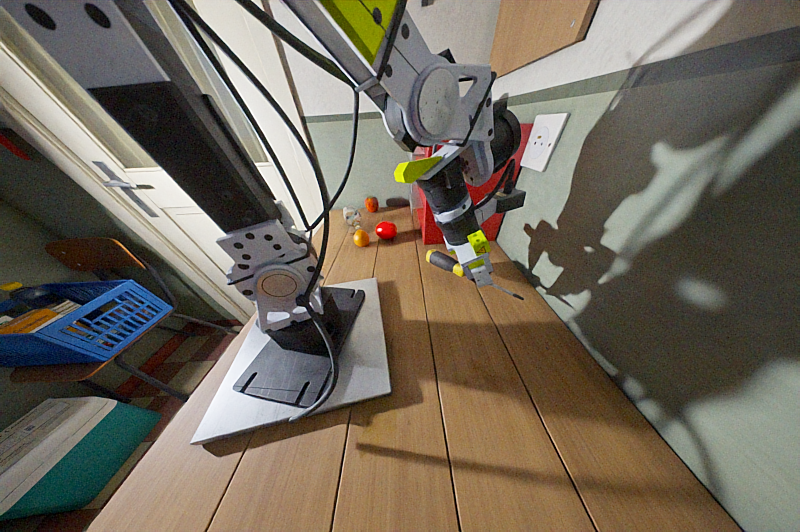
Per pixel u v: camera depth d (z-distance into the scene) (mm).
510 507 174
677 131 186
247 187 143
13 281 799
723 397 168
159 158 116
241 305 1287
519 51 390
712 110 167
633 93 219
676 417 196
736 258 158
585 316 284
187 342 1338
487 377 260
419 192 614
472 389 249
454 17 491
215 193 136
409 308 363
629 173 224
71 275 926
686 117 181
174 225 880
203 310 1297
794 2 136
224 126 151
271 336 255
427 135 171
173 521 180
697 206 176
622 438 207
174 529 176
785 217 138
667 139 193
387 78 142
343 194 781
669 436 202
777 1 141
